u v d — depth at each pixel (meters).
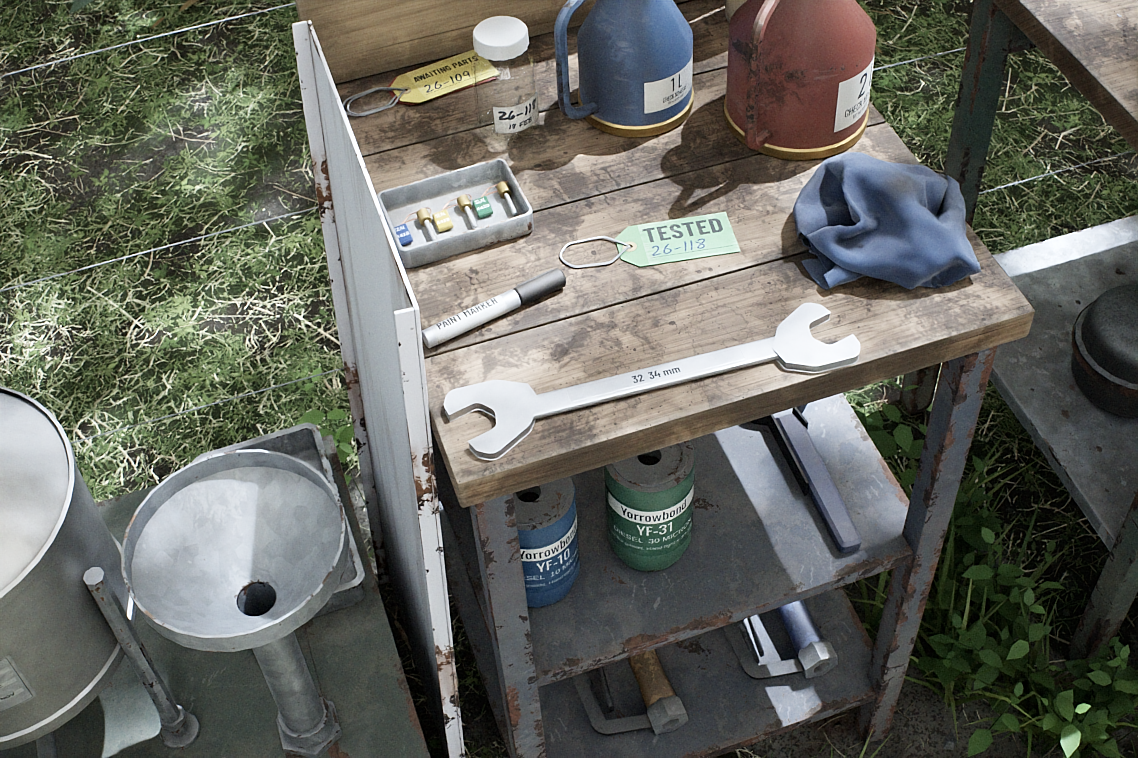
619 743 1.745
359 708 1.612
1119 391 1.812
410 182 1.375
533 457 1.144
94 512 1.399
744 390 1.182
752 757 1.875
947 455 1.397
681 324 1.235
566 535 1.413
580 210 1.337
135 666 1.462
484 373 1.206
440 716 1.805
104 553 1.407
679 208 1.334
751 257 1.287
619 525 1.466
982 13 1.689
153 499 1.346
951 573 1.967
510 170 1.340
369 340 1.496
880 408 2.266
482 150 1.402
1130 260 2.067
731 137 1.402
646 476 1.414
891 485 1.594
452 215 1.335
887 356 1.204
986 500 2.138
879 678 1.749
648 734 1.752
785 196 1.340
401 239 1.306
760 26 1.227
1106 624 1.822
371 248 1.276
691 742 1.742
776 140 1.362
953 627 1.968
